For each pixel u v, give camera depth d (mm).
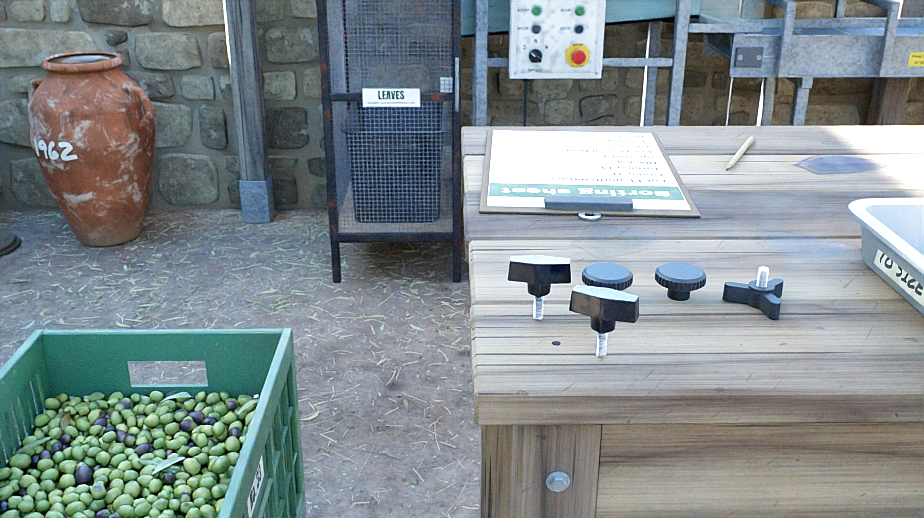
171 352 1280
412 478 1920
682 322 706
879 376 631
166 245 3125
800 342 676
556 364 645
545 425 649
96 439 1177
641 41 3229
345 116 3096
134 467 1135
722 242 860
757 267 806
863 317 715
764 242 860
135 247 3103
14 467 1133
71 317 2617
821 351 664
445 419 2133
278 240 3167
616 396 613
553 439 654
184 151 3371
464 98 3311
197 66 3231
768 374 633
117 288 2800
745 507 698
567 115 3320
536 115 3327
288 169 3403
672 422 621
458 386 2270
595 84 3297
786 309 728
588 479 668
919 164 1093
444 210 2952
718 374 633
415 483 1904
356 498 1864
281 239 3176
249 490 999
